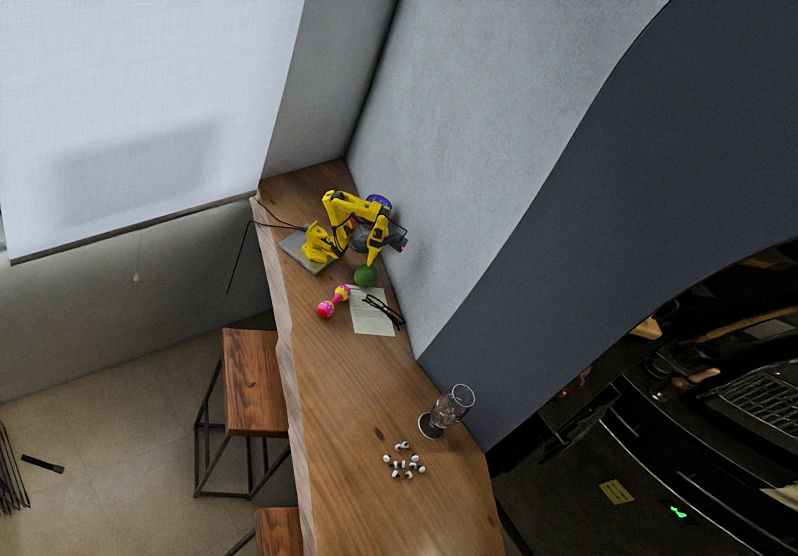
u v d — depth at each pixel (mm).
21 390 2335
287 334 1435
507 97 966
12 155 1343
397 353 1357
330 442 1207
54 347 2175
